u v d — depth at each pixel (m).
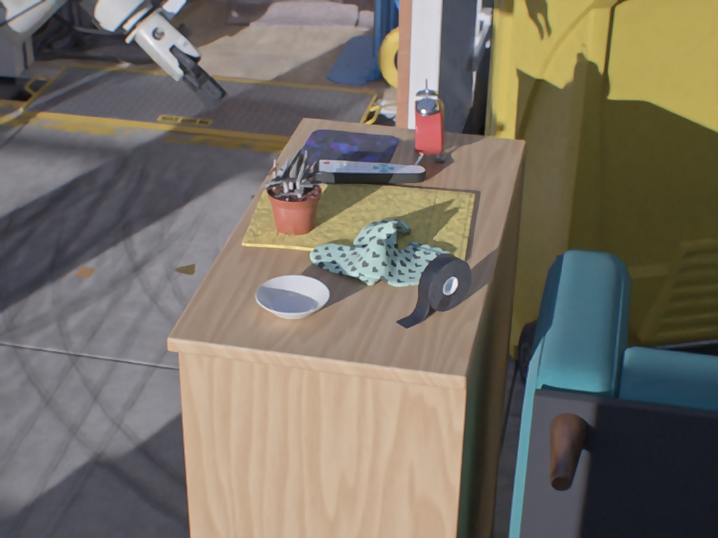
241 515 2.090
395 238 2.159
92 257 4.035
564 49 3.052
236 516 2.094
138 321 3.735
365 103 5.041
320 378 1.929
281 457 2.016
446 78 3.891
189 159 4.624
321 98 5.075
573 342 2.037
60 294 3.850
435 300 1.989
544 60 3.138
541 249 3.346
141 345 3.633
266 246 2.174
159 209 4.306
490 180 2.394
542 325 2.120
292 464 2.018
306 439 1.989
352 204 2.296
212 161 4.613
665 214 3.206
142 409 3.384
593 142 3.033
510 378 3.530
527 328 3.403
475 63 4.450
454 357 1.911
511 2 3.317
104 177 4.496
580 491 2.012
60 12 5.345
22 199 4.351
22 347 3.622
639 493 1.992
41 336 3.660
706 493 1.968
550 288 2.202
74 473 3.159
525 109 3.313
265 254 2.153
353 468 1.998
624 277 2.234
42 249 4.072
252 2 5.991
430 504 2.002
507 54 3.389
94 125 4.853
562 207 3.170
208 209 4.311
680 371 1.992
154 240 4.131
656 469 1.964
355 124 2.591
